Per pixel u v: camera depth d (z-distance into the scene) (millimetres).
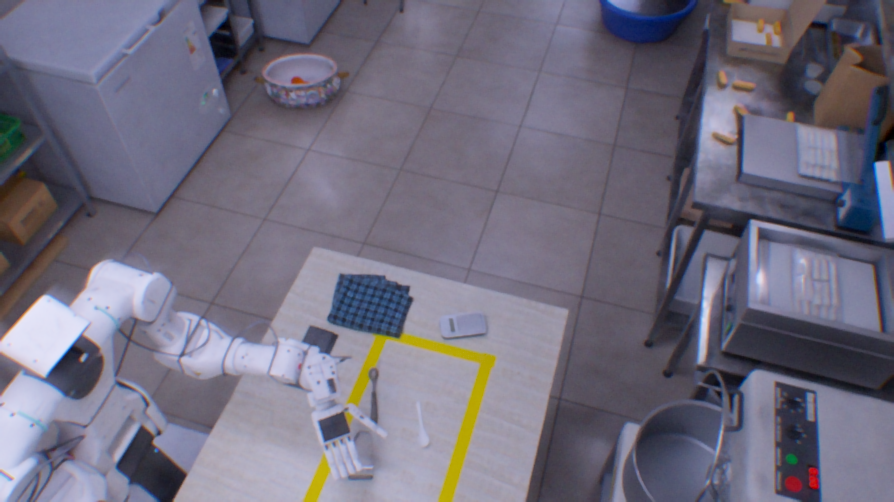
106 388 1474
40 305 1262
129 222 3342
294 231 3306
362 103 3924
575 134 3757
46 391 1295
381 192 3474
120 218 3358
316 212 3386
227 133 3758
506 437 1892
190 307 3024
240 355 1709
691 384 2786
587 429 2662
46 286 3095
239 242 3262
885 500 1549
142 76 3008
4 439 1241
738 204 2200
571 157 3640
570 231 3309
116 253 3218
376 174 3556
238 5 4175
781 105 2517
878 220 2157
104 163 3151
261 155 3646
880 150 2363
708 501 2001
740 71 2647
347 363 2040
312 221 3348
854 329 1799
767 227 2025
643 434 2056
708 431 2060
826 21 2825
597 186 3503
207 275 3136
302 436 1893
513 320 2138
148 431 1729
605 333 2941
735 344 1977
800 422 1669
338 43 4300
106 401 1491
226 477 1820
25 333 1231
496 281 3117
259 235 3290
